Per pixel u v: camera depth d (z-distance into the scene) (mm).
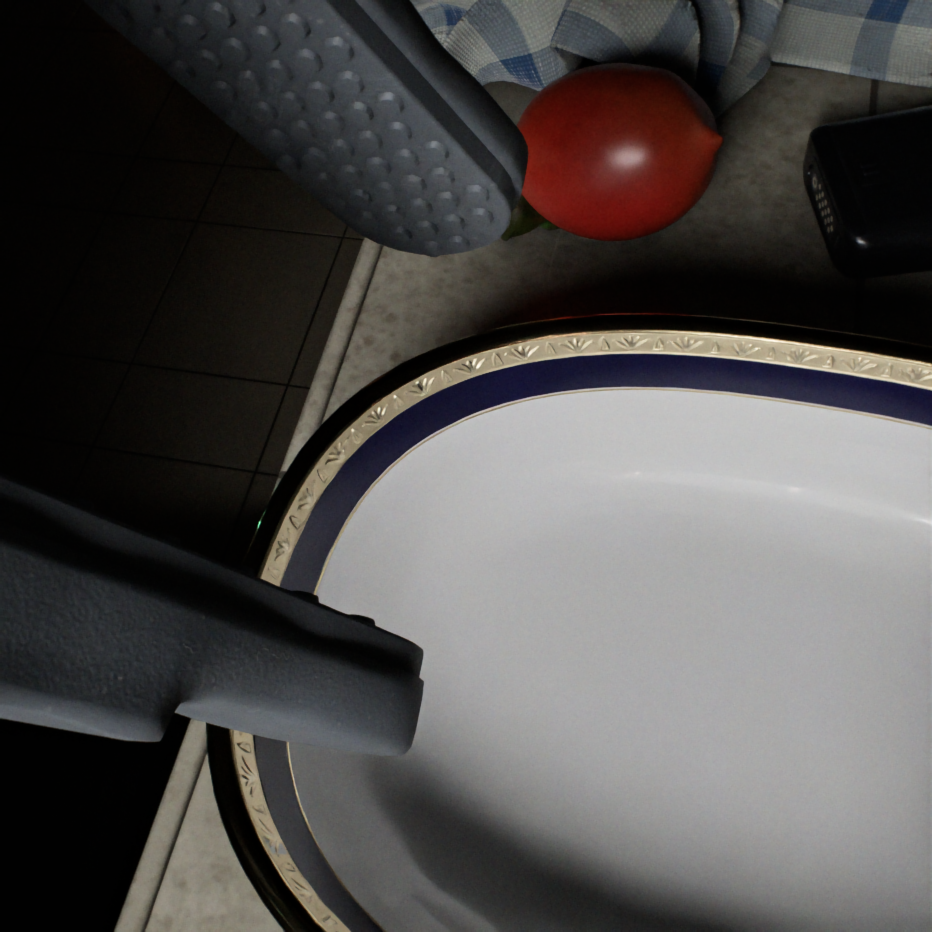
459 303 363
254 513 1365
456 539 298
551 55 388
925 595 280
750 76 398
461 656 285
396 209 128
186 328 1531
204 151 1711
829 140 347
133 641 77
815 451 286
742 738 267
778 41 408
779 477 293
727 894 249
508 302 361
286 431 1423
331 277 1549
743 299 351
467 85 116
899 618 278
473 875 256
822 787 259
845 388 272
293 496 261
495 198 123
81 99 1808
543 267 367
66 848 922
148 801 935
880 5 401
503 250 373
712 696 273
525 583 294
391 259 376
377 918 229
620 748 269
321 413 348
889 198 331
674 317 274
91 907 893
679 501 299
